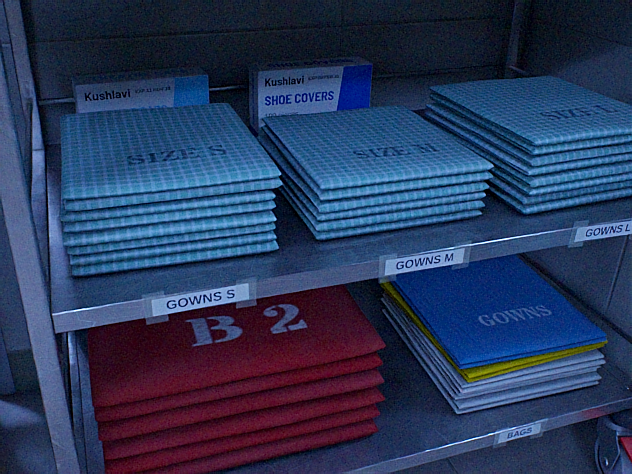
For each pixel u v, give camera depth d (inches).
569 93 41.10
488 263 50.18
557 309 44.97
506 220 35.39
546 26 51.74
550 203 36.23
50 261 30.91
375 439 39.97
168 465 36.45
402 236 33.62
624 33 44.68
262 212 30.96
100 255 29.50
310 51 48.95
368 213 32.91
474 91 41.25
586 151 35.65
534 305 45.34
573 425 51.66
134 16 43.92
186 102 41.20
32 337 27.22
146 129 34.26
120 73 40.69
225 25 46.10
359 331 37.33
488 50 53.79
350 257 31.68
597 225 35.23
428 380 44.75
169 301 28.76
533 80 43.74
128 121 35.32
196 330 37.06
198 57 46.49
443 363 42.60
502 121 36.44
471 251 33.17
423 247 32.65
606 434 45.73
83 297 28.33
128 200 28.41
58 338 50.16
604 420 45.42
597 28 46.86
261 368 34.97
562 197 36.32
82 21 43.03
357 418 38.80
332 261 31.32
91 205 28.00
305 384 36.93
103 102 39.32
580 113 37.86
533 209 35.79
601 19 46.41
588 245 50.68
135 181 28.66
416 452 39.12
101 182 28.41
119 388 32.89
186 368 34.14
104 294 28.56
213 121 35.73
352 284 55.15
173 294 28.71
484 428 40.92
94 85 38.69
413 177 32.79
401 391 43.75
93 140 32.73
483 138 38.00
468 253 33.17
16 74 40.92
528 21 53.64
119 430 34.02
